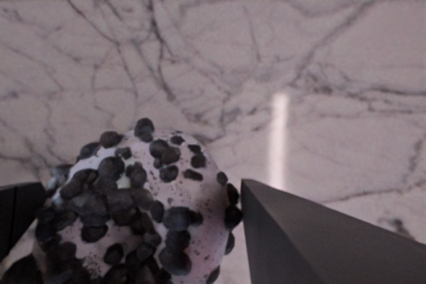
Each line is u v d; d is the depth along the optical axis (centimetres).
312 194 16.3
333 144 16.2
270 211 5.3
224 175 10.0
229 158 16.4
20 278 9.0
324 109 16.2
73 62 16.7
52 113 16.8
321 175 16.3
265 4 16.2
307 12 16.2
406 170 16.1
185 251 8.8
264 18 16.2
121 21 16.5
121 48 16.6
